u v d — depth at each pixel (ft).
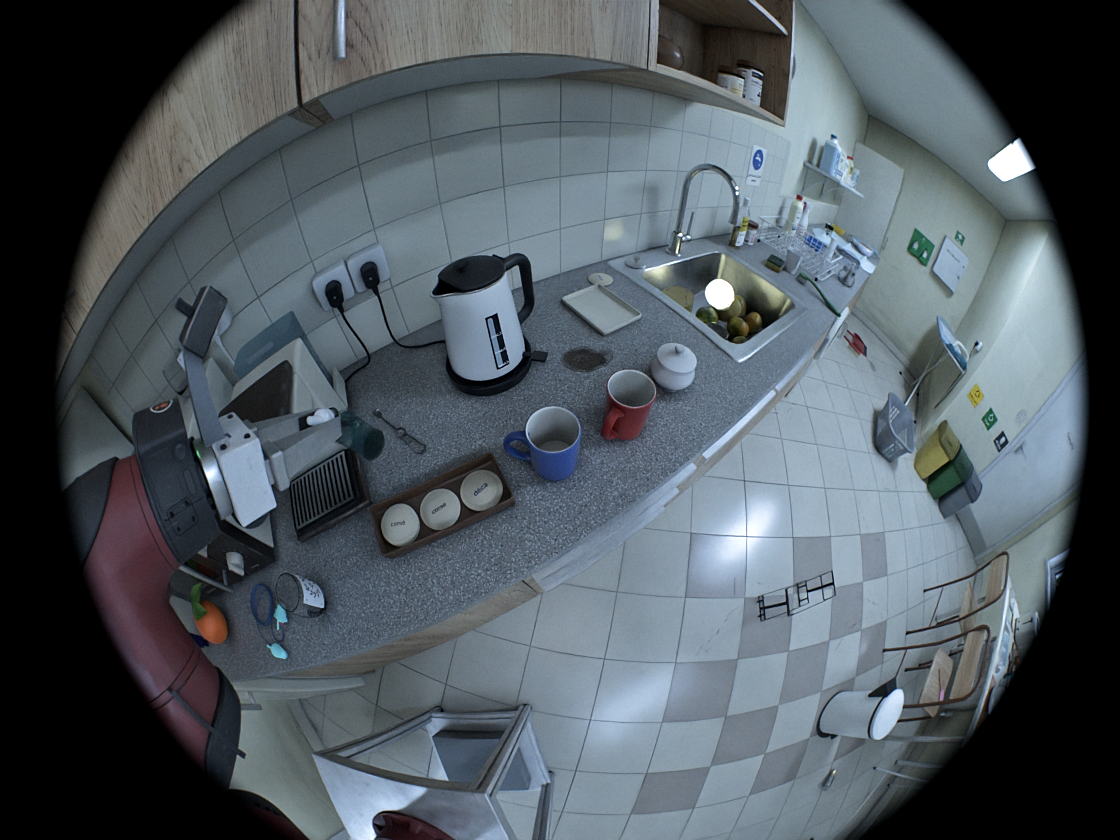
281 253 1.240
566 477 1.649
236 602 0.869
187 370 0.265
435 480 1.562
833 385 6.197
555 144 1.890
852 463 4.859
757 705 2.438
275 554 1.200
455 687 2.835
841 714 1.493
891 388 6.275
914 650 1.763
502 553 1.418
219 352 1.194
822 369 6.521
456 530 1.446
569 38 0.627
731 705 2.545
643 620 3.556
